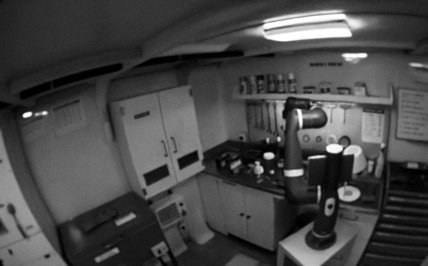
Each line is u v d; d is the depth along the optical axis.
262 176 1.741
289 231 2.017
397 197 0.918
